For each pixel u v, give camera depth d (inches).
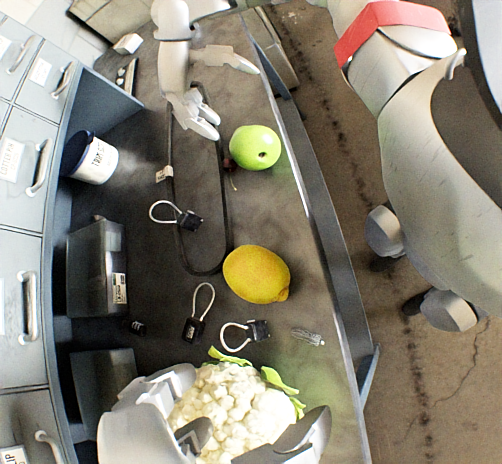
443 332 38.33
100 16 34.45
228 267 14.06
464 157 5.08
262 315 15.46
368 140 51.49
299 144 48.82
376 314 43.80
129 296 20.27
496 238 5.01
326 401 12.73
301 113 57.02
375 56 6.75
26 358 10.20
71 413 18.92
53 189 14.78
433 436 33.72
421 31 5.99
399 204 8.36
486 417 30.89
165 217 20.44
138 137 24.65
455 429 32.53
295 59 64.39
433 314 19.94
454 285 7.87
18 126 13.21
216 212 18.51
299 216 15.95
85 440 18.56
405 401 37.72
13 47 13.12
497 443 28.24
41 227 13.35
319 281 14.58
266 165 16.42
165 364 17.45
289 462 3.98
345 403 12.31
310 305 14.46
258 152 15.50
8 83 12.77
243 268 13.48
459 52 4.63
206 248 18.17
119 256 20.61
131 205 22.56
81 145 22.37
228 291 16.74
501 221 4.76
